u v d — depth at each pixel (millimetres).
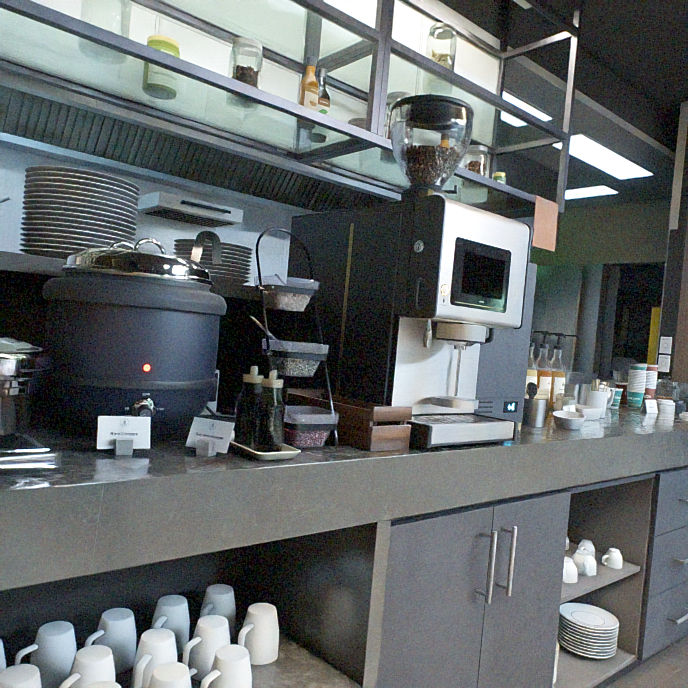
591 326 6293
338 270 1558
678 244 4324
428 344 1372
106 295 1087
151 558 912
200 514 960
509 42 3260
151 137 3908
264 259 4822
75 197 1448
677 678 2270
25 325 1673
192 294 1159
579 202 6253
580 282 6277
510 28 3257
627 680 2225
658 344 4391
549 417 2233
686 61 3765
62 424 1258
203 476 958
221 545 988
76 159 3742
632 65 3877
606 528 2271
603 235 6249
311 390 1529
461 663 1469
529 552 1630
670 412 2847
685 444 2218
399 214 1405
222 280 1750
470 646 1488
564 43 3600
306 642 1366
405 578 1316
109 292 1087
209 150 4168
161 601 1302
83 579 1287
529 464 1559
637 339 8470
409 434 1326
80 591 1285
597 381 2402
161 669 1049
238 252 1752
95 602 1307
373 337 1448
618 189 5646
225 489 986
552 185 5228
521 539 1601
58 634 1133
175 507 931
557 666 2047
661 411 2857
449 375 1534
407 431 1321
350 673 1254
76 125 3645
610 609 2243
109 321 1099
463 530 1437
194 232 4318
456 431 1369
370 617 1225
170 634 1168
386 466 1222
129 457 1017
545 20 3442
